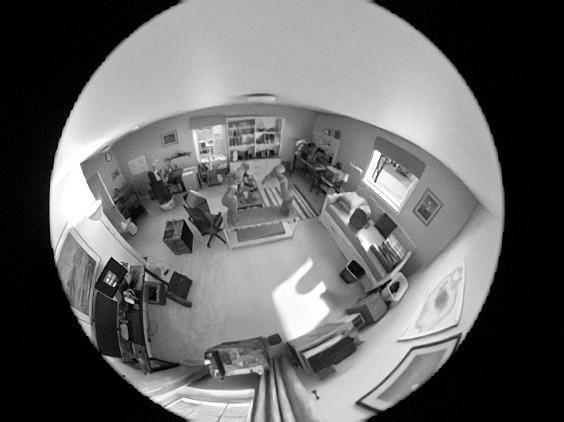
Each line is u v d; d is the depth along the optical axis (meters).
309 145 4.068
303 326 1.420
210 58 0.166
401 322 0.542
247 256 2.301
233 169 3.695
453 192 0.663
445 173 0.766
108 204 1.366
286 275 2.082
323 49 0.131
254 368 0.588
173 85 0.276
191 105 1.180
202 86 0.451
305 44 0.124
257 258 2.291
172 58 0.089
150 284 1.328
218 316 1.423
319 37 0.086
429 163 1.040
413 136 0.699
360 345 0.671
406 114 0.316
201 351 0.897
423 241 1.315
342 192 2.934
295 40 0.113
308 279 2.035
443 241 0.875
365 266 1.815
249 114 3.091
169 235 1.752
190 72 0.219
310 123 3.816
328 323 1.327
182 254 2.108
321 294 1.822
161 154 2.754
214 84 0.470
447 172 0.721
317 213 3.307
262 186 4.059
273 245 2.530
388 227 1.995
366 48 0.068
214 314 1.433
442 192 0.889
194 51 0.103
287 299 1.762
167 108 0.788
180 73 0.194
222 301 1.623
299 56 0.193
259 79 0.475
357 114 1.255
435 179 0.992
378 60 0.087
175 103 0.697
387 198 2.178
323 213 2.902
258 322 1.448
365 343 0.651
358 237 2.057
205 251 2.257
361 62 0.130
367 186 2.577
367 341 0.666
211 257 2.185
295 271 2.145
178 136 2.694
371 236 2.092
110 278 0.482
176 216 2.828
